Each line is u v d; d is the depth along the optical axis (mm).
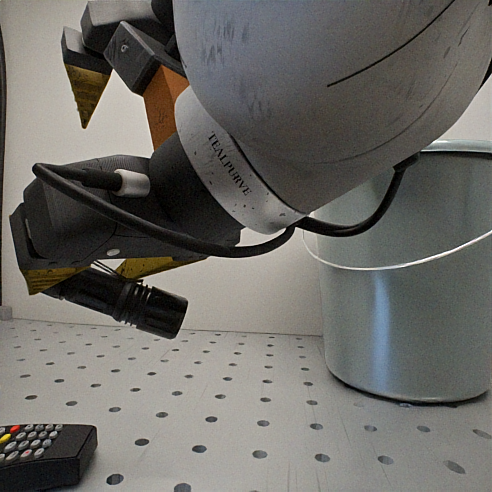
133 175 139
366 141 82
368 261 359
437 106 90
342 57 60
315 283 635
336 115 69
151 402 354
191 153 126
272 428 307
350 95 65
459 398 340
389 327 350
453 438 283
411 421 314
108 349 531
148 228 107
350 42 58
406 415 326
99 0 229
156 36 236
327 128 72
